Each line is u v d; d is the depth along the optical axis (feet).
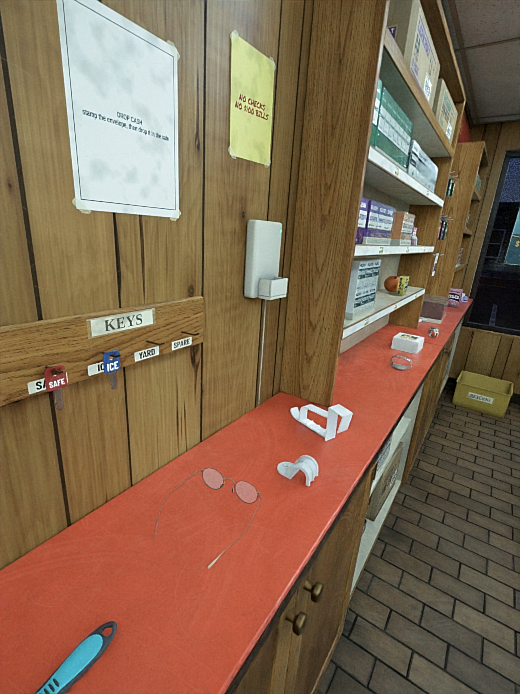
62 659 1.276
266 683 1.911
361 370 4.255
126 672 1.251
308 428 2.905
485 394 9.723
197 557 1.705
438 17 3.380
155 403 2.163
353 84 2.527
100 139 1.520
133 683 1.223
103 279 1.690
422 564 5.115
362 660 3.903
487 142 9.580
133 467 2.133
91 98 1.452
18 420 1.513
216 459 2.437
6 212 1.307
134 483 2.171
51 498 1.726
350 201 2.725
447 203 8.104
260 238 2.506
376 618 4.345
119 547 1.730
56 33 1.309
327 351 3.134
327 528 1.938
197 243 2.150
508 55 6.114
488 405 9.739
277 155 2.623
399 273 6.394
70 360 1.584
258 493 2.010
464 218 7.986
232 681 1.262
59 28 1.306
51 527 1.763
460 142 8.391
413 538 5.552
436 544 5.470
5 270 1.347
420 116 3.887
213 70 1.951
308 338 3.213
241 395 2.974
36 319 1.480
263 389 3.272
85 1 1.355
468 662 3.951
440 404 10.233
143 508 1.976
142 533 1.817
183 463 2.374
